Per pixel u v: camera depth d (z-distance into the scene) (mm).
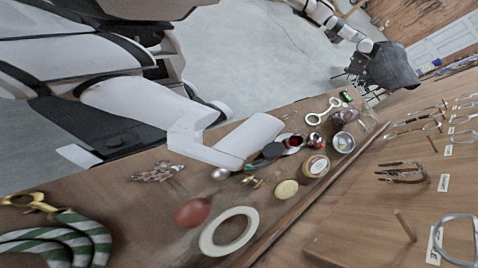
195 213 367
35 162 705
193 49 1341
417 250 247
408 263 235
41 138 740
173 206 386
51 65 194
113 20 390
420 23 4686
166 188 392
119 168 363
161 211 371
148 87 250
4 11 184
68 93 217
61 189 311
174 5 374
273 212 502
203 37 1443
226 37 1588
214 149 251
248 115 1364
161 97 252
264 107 1488
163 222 366
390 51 1834
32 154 709
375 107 2468
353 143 828
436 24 4524
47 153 732
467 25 4233
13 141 697
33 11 200
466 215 226
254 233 452
